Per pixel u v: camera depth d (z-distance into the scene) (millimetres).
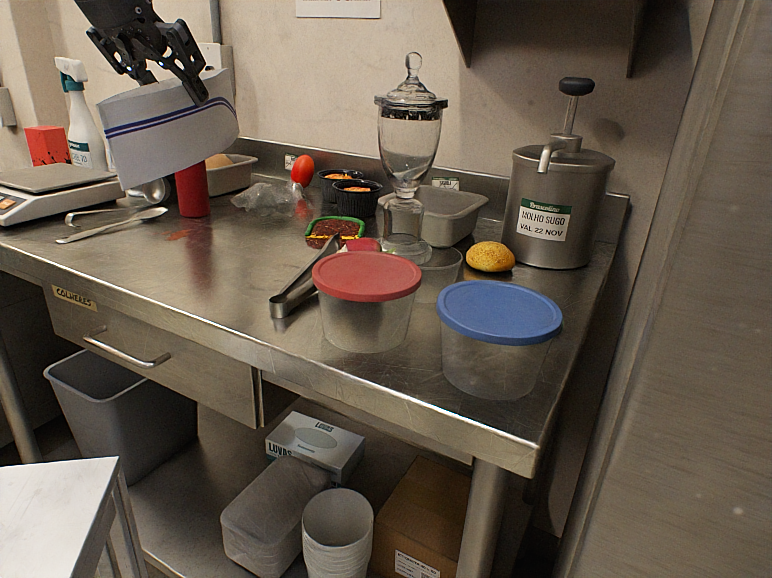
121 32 571
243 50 1184
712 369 236
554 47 866
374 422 557
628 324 532
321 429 1260
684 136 422
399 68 1014
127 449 1100
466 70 951
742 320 223
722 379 235
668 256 255
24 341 1196
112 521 580
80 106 1048
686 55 781
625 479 279
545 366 533
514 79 915
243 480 1182
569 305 670
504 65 915
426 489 1005
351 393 509
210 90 665
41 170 978
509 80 920
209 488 1156
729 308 224
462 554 558
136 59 611
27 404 1239
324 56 1086
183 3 1221
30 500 541
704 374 239
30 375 1229
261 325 584
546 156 657
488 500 505
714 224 215
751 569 261
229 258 763
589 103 870
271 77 1172
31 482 563
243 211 983
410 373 510
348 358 530
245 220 932
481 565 546
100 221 889
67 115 1598
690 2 757
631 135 856
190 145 638
